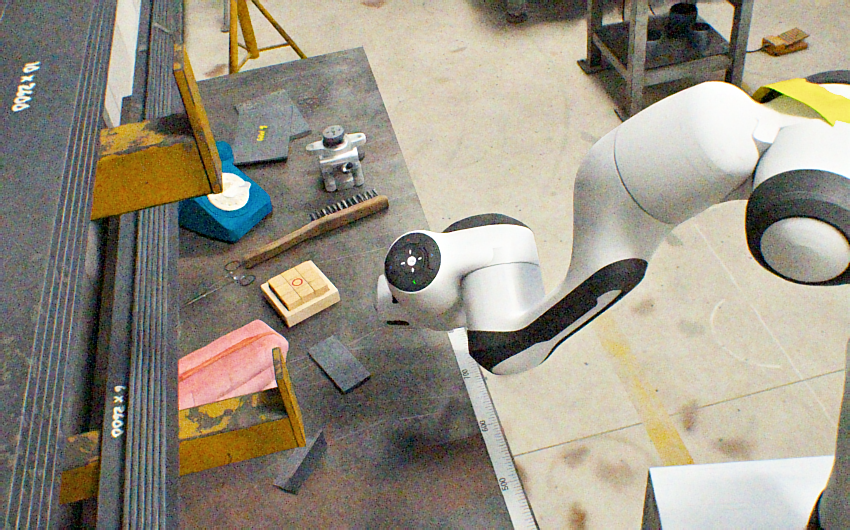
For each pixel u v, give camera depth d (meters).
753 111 0.718
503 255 0.959
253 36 3.514
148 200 0.592
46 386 0.377
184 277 1.514
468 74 3.679
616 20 3.909
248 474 1.186
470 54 3.809
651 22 3.488
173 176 0.584
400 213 1.584
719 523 1.168
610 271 0.815
